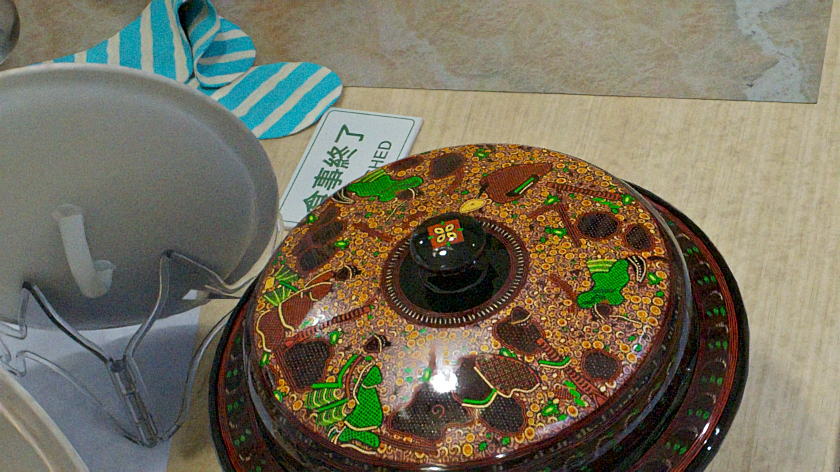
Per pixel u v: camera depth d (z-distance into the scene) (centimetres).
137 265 123.6
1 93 109.6
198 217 121.5
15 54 152.5
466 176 118.1
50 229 118.0
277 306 113.6
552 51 148.6
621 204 116.8
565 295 111.7
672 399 113.3
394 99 146.8
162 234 121.6
